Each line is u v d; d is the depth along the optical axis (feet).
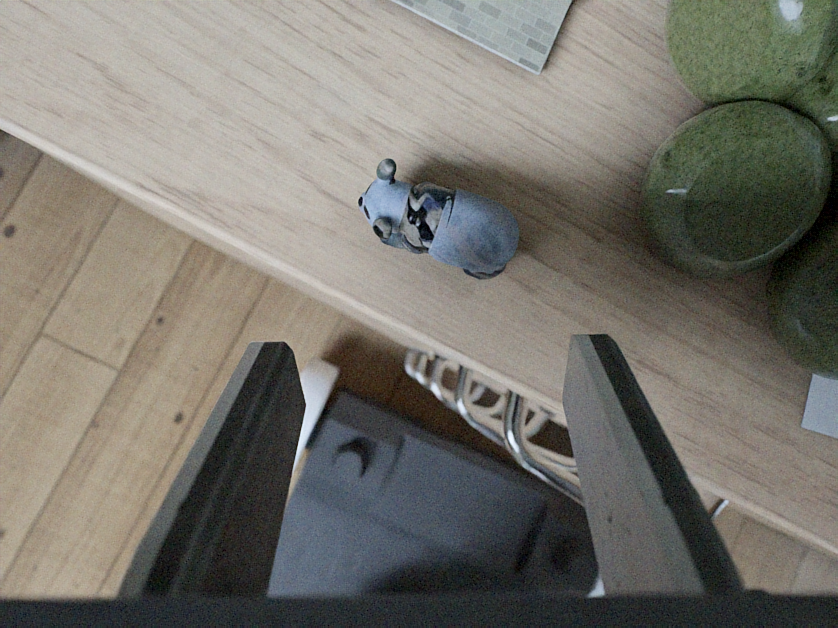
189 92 0.584
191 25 0.588
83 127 0.568
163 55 0.583
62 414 2.968
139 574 0.221
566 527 2.577
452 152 0.617
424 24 0.621
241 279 3.127
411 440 2.575
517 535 2.614
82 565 2.939
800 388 0.656
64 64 0.570
